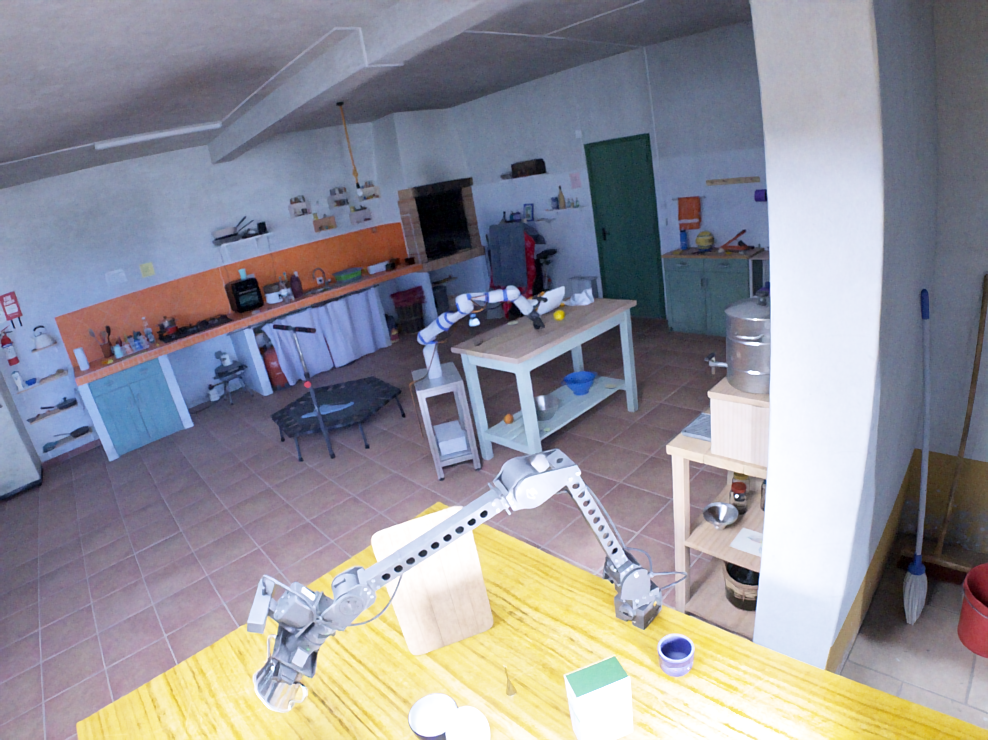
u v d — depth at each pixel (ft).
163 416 17.262
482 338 11.761
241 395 20.392
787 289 3.781
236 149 17.178
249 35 8.837
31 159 12.332
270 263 21.474
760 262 16.249
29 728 6.334
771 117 3.402
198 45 8.562
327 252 23.133
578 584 4.565
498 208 24.308
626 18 12.616
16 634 8.402
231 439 16.274
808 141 3.286
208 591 9.310
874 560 5.588
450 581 3.973
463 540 3.905
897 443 5.172
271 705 3.062
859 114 2.981
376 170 24.047
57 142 11.689
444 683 3.796
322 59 11.353
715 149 16.221
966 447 6.435
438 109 23.679
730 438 5.532
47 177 15.318
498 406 15.193
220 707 3.758
